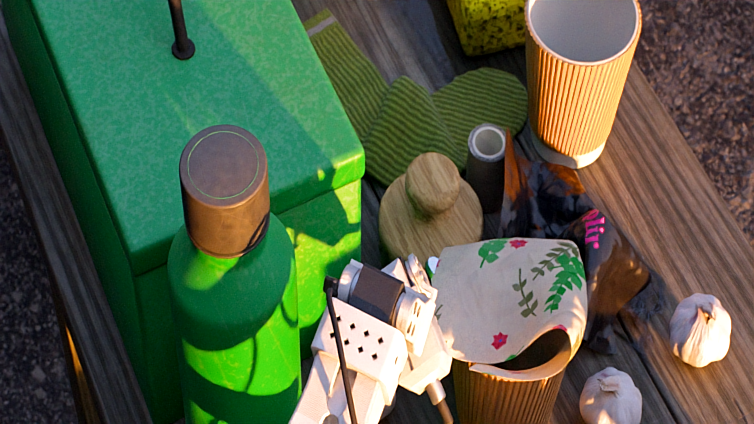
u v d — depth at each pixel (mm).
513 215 1252
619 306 1256
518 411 1127
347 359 911
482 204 1309
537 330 1069
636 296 1276
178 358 1047
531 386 1104
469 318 1108
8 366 2278
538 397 1120
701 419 1218
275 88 1139
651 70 2632
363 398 911
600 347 1241
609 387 1170
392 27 1426
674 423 1215
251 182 942
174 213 1076
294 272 1006
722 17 2701
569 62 1249
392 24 1428
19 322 2319
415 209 1253
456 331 1097
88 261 1275
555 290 1092
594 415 1180
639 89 1397
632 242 1307
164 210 1077
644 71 2630
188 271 983
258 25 1171
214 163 948
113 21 1167
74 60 1145
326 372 917
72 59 1145
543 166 1307
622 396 1174
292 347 1038
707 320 1214
